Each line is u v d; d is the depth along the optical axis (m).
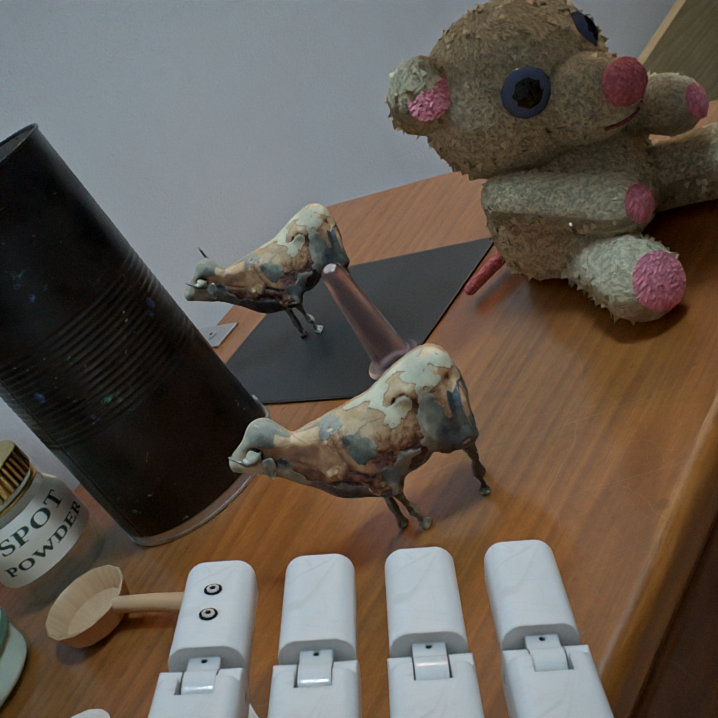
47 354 0.486
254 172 0.816
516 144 0.463
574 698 0.164
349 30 0.896
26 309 0.476
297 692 0.171
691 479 0.362
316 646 0.186
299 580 0.203
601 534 0.364
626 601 0.335
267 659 0.418
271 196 0.825
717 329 0.415
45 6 0.705
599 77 0.438
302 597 0.197
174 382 0.515
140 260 0.528
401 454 0.402
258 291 0.609
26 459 0.562
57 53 0.709
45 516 0.550
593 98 0.439
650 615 0.333
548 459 0.414
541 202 0.460
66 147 0.709
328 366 0.590
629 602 0.334
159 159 0.758
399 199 0.735
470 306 0.550
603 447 0.400
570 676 0.169
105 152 0.729
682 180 0.482
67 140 0.710
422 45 0.957
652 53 1.114
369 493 0.410
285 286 0.610
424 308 0.577
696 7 1.186
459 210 0.658
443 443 0.402
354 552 0.440
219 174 0.793
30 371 0.490
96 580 0.526
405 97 0.446
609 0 1.174
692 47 1.170
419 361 0.394
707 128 0.476
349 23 0.897
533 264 0.499
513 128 0.458
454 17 0.991
